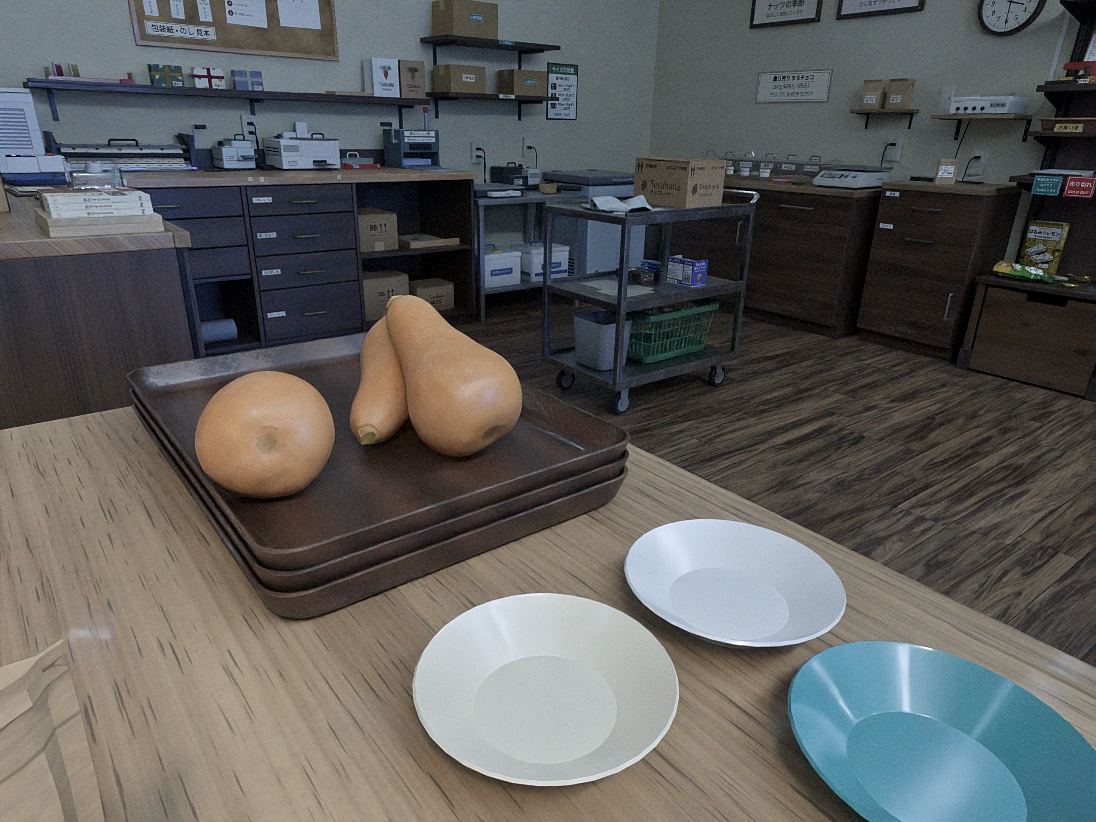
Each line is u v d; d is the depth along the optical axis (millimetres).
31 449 498
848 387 3369
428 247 3985
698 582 361
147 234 1373
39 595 350
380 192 4270
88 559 378
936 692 287
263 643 321
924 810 245
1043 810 243
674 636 330
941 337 3718
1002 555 2070
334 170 3786
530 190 4670
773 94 4596
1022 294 3383
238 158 3585
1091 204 3442
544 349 3167
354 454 444
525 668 302
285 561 312
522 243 5041
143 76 3434
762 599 349
